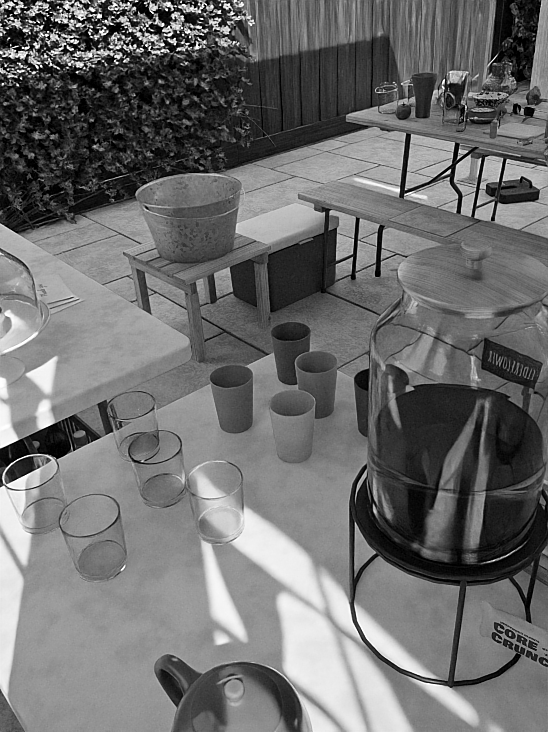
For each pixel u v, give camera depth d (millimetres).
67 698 793
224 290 3393
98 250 3921
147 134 4536
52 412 1303
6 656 845
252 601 893
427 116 2996
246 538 986
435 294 593
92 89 4090
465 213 4085
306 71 5285
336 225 3211
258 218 3241
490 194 4296
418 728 741
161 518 1030
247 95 5013
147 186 2831
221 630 859
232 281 3281
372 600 884
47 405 1298
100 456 1161
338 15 5288
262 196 4551
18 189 4045
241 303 3265
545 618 847
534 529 751
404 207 2913
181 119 4600
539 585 889
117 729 759
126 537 1001
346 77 5575
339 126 5721
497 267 620
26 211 4263
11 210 4136
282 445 1100
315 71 5354
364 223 4041
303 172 4947
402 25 5772
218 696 645
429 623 850
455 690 775
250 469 1112
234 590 910
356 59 5575
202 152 4946
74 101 4059
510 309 574
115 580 935
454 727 740
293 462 1115
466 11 6217
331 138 5715
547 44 5849
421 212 2845
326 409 1207
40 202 4188
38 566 964
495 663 800
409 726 743
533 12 6616
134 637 857
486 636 824
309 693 782
